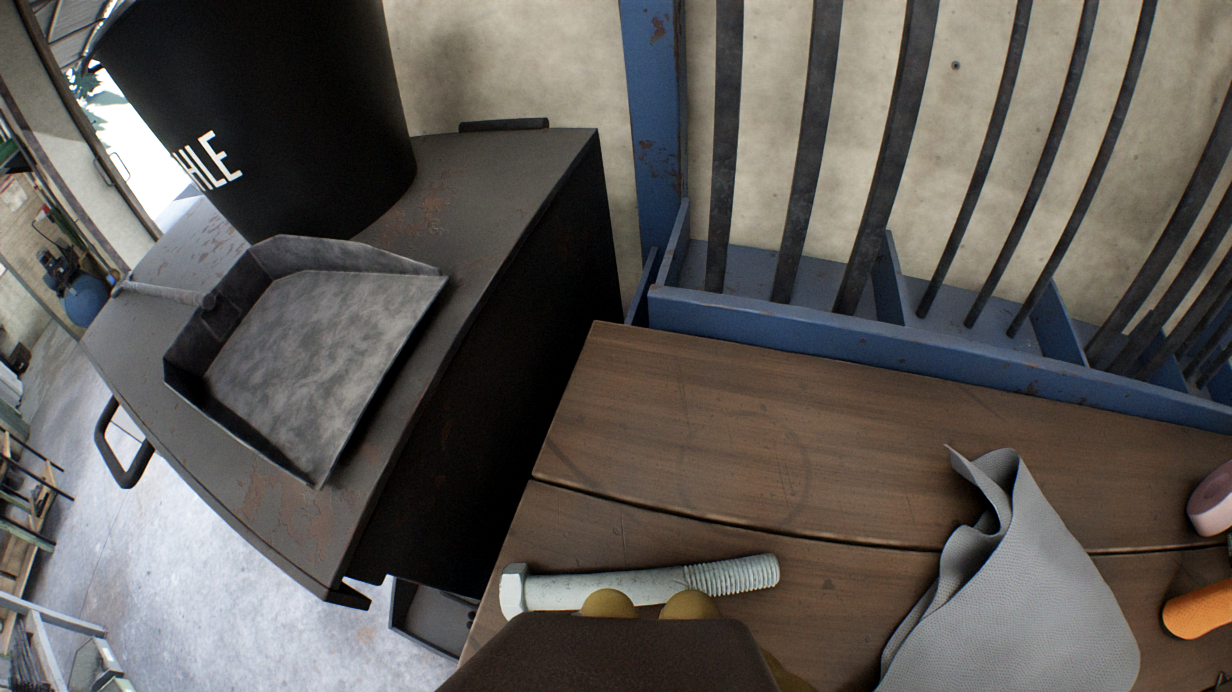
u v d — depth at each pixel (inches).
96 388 64.04
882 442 9.17
